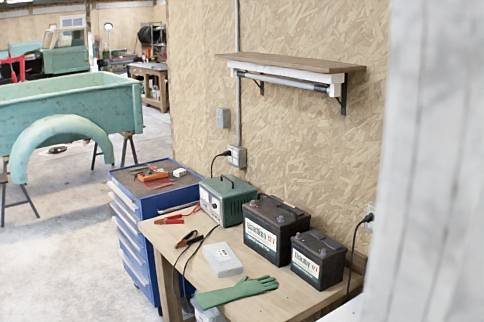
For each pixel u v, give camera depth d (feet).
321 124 5.389
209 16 7.070
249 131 6.770
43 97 11.422
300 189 6.000
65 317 8.149
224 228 6.540
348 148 5.078
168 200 7.459
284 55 5.657
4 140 11.110
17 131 11.281
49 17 42.866
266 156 6.524
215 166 7.921
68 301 8.693
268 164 6.522
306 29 5.241
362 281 5.214
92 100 12.507
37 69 33.300
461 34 0.465
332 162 5.358
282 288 5.020
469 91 0.474
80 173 16.557
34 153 19.216
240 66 5.778
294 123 5.826
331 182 5.444
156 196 7.288
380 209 0.670
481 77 0.455
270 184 6.582
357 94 4.784
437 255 0.558
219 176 7.159
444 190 0.533
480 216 0.453
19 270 9.723
